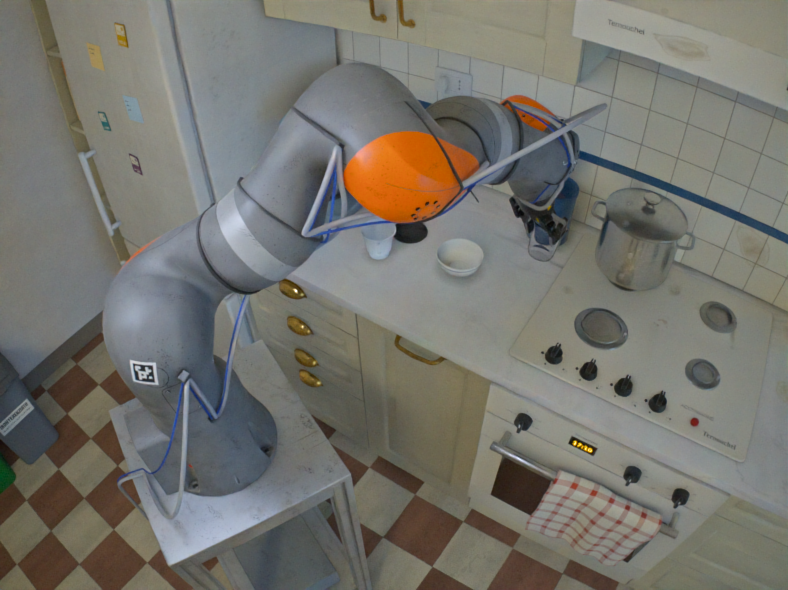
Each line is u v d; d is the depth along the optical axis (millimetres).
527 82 1397
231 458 949
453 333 1283
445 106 770
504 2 975
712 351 1202
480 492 1570
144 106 1323
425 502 1915
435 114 770
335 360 1671
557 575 1687
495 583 1684
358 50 1647
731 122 1122
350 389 1731
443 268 1387
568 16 919
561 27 941
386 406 1676
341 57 1713
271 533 1588
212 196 1507
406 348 1420
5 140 1741
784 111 1019
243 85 1416
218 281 757
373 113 625
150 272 755
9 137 1751
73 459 2011
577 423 1142
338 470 1017
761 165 1130
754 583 1152
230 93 1390
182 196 1480
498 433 1325
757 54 629
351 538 1218
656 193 1290
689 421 1072
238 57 1358
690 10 671
